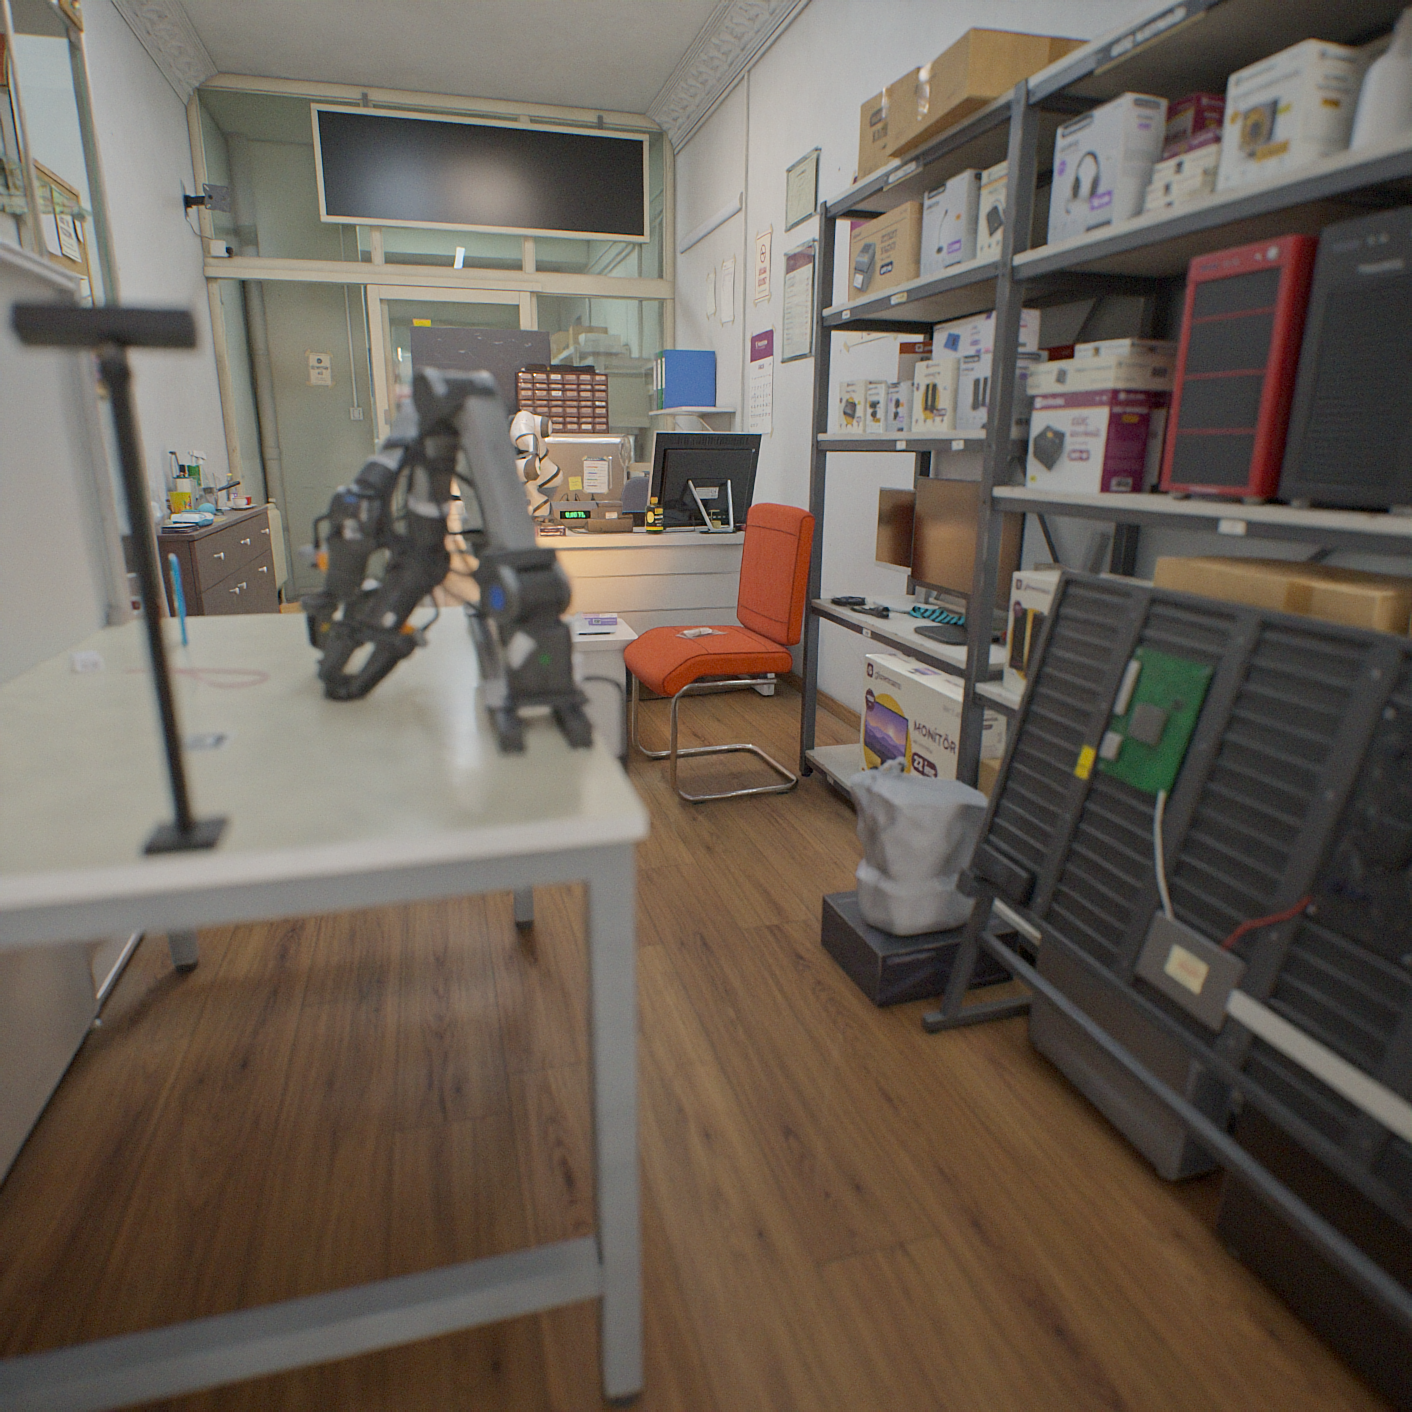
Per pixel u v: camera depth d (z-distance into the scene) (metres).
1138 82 1.737
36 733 1.098
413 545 1.153
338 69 4.898
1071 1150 1.489
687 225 5.515
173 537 3.251
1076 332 2.313
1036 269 1.800
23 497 1.423
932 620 2.636
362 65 4.847
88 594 1.666
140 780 0.947
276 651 1.543
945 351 2.248
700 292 5.358
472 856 0.846
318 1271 1.258
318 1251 1.290
